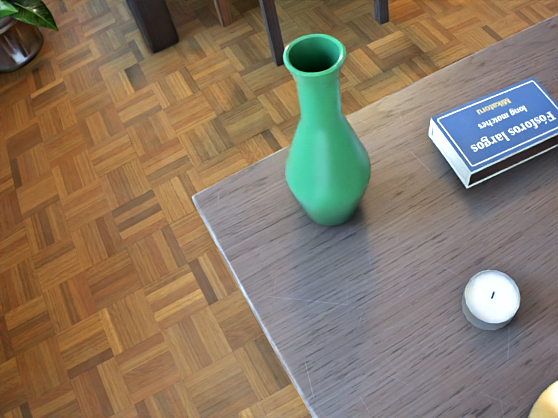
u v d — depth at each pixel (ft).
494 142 1.306
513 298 1.128
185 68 5.586
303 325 1.200
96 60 5.876
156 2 5.272
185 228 4.558
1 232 4.786
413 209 1.319
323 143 1.076
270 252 1.305
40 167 5.139
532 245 1.228
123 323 4.168
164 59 5.709
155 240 4.531
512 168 1.345
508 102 1.367
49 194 4.942
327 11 5.801
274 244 1.314
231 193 1.406
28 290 4.420
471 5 5.631
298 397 3.722
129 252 4.500
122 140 5.169
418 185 1.352
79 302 4.306
